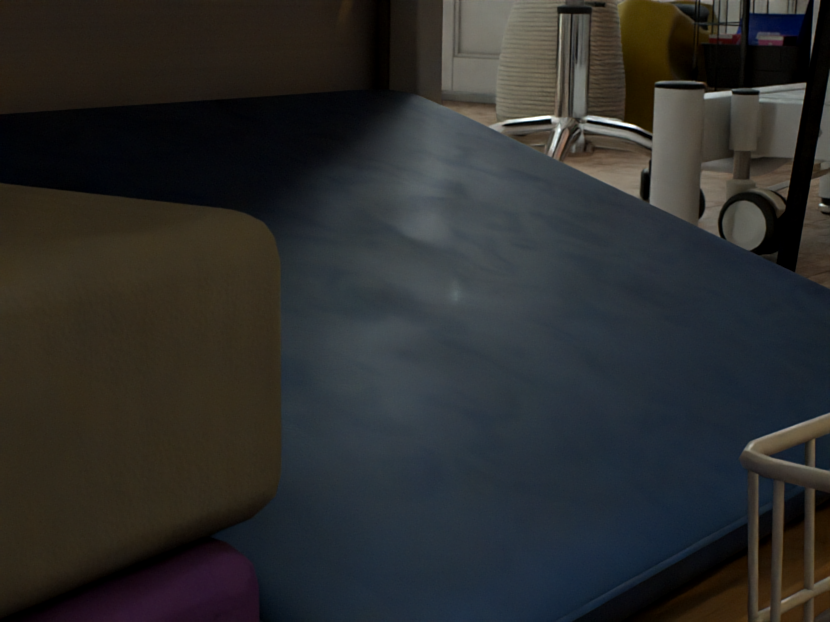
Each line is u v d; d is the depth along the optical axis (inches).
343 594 17.55
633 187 107.83
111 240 13.21
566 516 20.53
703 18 147.56
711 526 21.49
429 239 28.43
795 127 78.94
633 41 140.29
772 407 25.70
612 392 24.48
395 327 24.45
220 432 14.26
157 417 13.56
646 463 22.57
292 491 19.21
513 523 19.99
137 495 13.47
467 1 183.35
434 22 39.14
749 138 78.88
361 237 27.58
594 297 28.01
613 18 130.55
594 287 28.48
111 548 13.32
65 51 32.70
